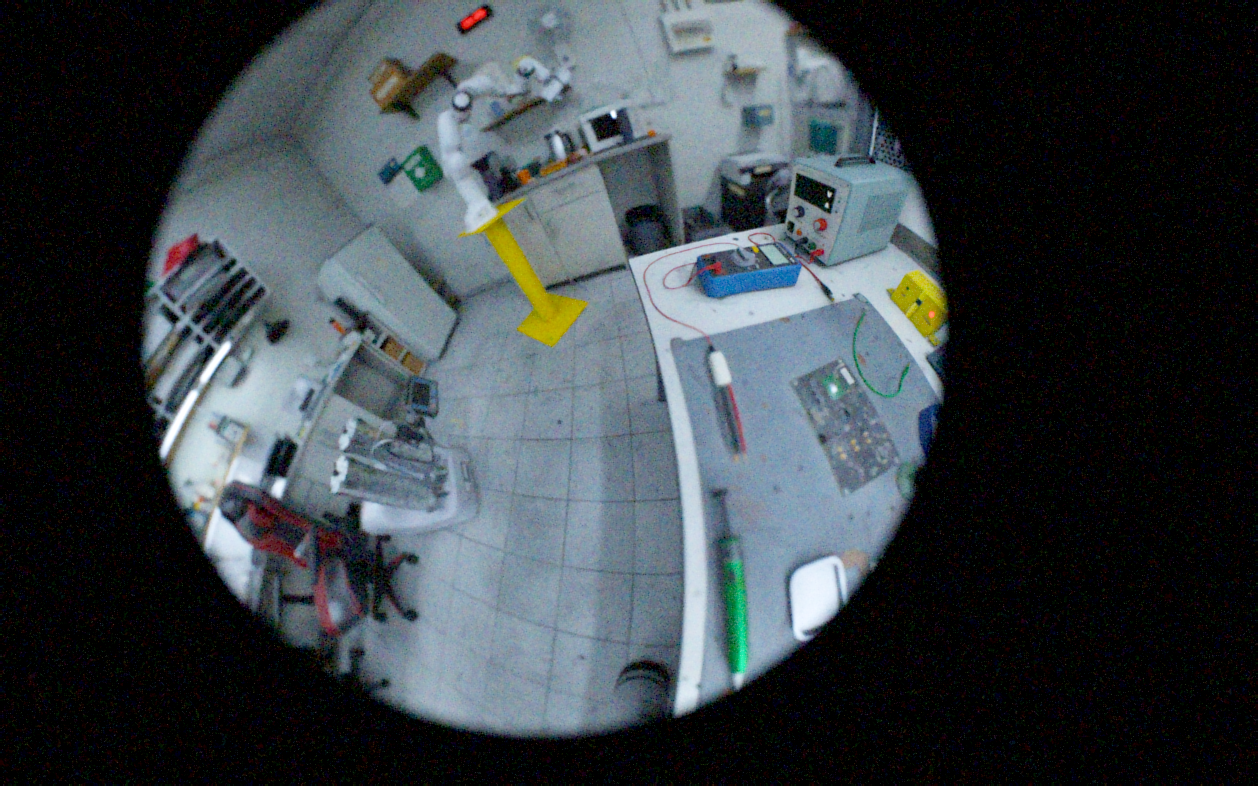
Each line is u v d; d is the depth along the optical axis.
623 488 0.783
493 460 1.135
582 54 0.821
